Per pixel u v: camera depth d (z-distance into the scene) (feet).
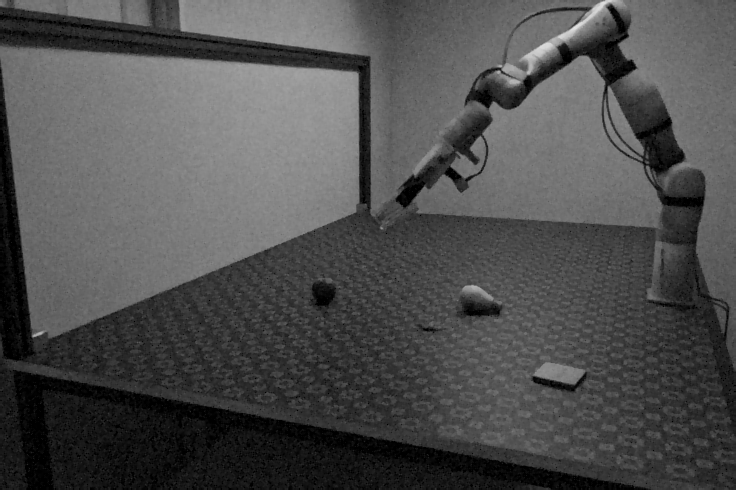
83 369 4.250
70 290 4.932
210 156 6.416
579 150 10.373
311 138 8.355
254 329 4.963
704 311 5.368
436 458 3.469
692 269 5.453
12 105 4.361
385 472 6.051
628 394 3.870
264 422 3.818
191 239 6.238
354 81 9.455
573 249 7.474
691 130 9.729
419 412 3.660
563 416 3.609
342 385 4.003
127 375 4.157
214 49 6.123
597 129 10.214
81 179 4.950
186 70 5.984
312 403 3.771
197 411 3.979
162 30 5.450
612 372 4.176
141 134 5.507
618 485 3.152
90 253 5.087
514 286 6.047
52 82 4.642
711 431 3.443
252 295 5.804
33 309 4.638
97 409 6.196
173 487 5.832
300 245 7.721
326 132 8.740
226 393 3.901
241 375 4.151
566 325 5.025
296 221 8.151
